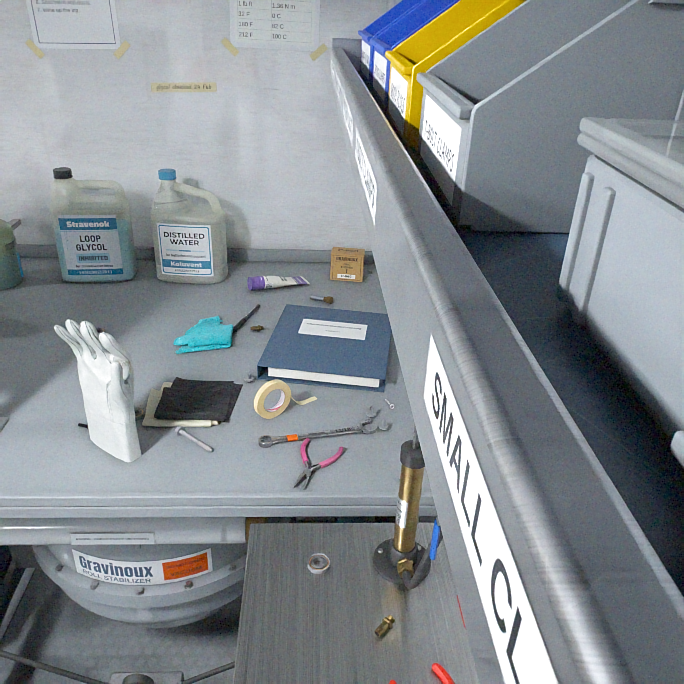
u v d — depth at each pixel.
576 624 0.055
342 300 1.655
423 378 0.122
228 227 1.839
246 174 1.768
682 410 0.103
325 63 1.640
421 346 0.124
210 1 1.561
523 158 0.200
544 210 0.208
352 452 1.107
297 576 0.849
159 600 1.345
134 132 1.701
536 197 0.206
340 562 0.872
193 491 1.006
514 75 0.283
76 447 1.091
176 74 1.637
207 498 0.970
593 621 0.054
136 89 1.650
